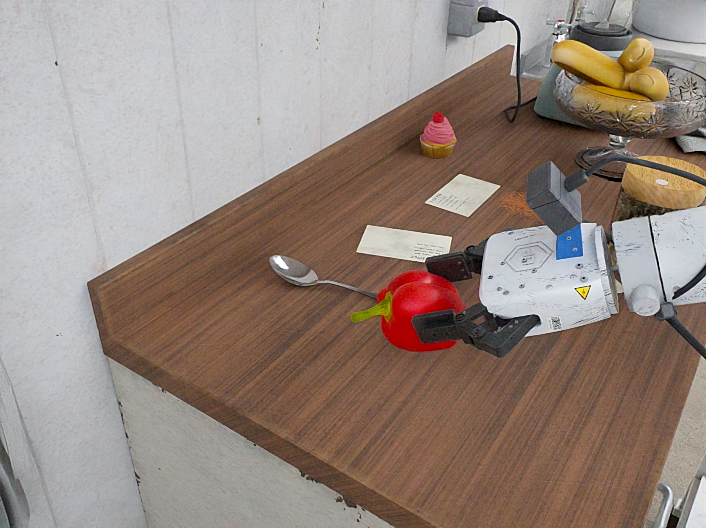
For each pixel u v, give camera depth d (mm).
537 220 1018
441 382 719
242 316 804
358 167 1125
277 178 959
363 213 1022
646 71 1066
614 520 584
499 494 602
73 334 751
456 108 1395
